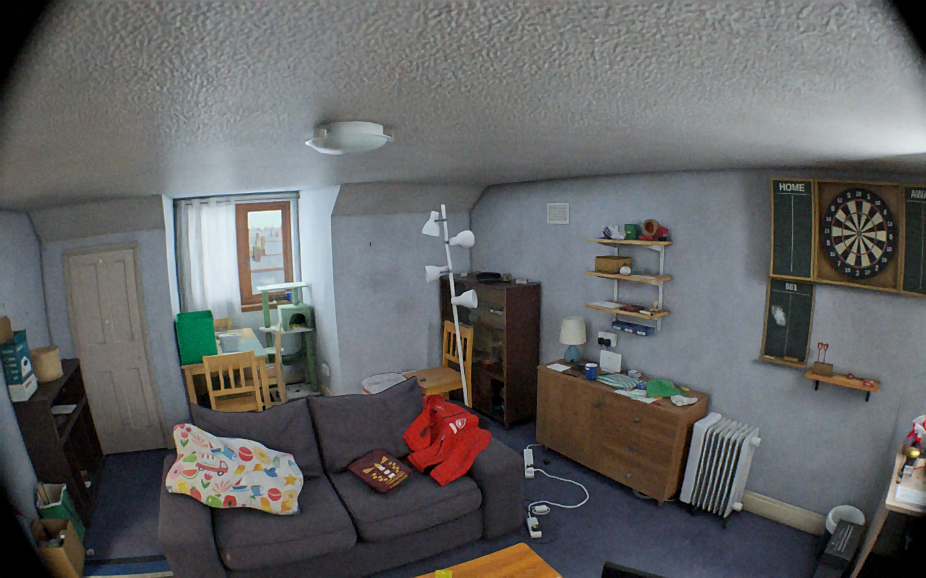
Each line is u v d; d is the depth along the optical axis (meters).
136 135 0.999
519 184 3.851
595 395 2.829
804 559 1.614
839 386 1.769
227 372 3.960
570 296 3.489
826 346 1.788
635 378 2.769
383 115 1.231
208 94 0.808
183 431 1.857
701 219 2.480
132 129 0.928
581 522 2.423
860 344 1.664
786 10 0.418
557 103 1.127
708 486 2.214
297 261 4.822
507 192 3.996
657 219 2.754
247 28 0.535
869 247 1.562
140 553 1.753
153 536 1.945
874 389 1.491
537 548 2.215
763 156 1.692
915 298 1.370
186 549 1.424
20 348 1.618
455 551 2.217
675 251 2.666
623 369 3.102
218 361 2.991
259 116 1.078
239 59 0.652
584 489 2.781
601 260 2.982
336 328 3.883
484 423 2.686
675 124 1.283
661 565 1.923
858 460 1.620
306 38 0.617
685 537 2.116
